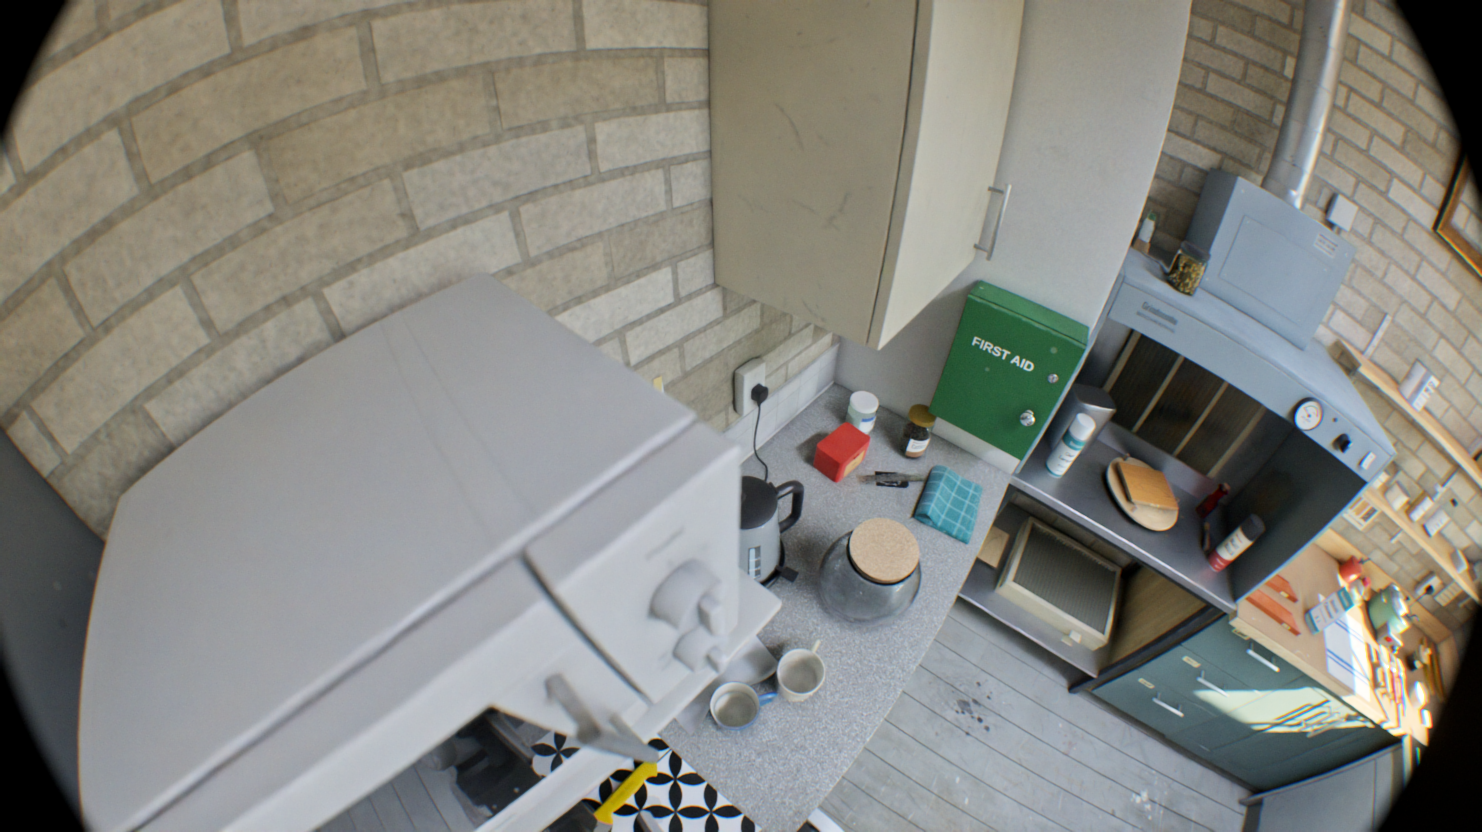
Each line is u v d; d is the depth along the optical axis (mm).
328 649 114
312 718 92
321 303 293
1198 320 552
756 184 554
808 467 1081
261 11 127
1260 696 550
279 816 63
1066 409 1041
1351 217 333
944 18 307
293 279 262
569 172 438
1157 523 837
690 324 727
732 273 679
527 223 431
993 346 807
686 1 410
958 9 320
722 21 435
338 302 307
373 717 101
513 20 296
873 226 472
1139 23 359
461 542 161
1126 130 488
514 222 419
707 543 233
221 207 182
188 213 159
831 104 419
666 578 211
